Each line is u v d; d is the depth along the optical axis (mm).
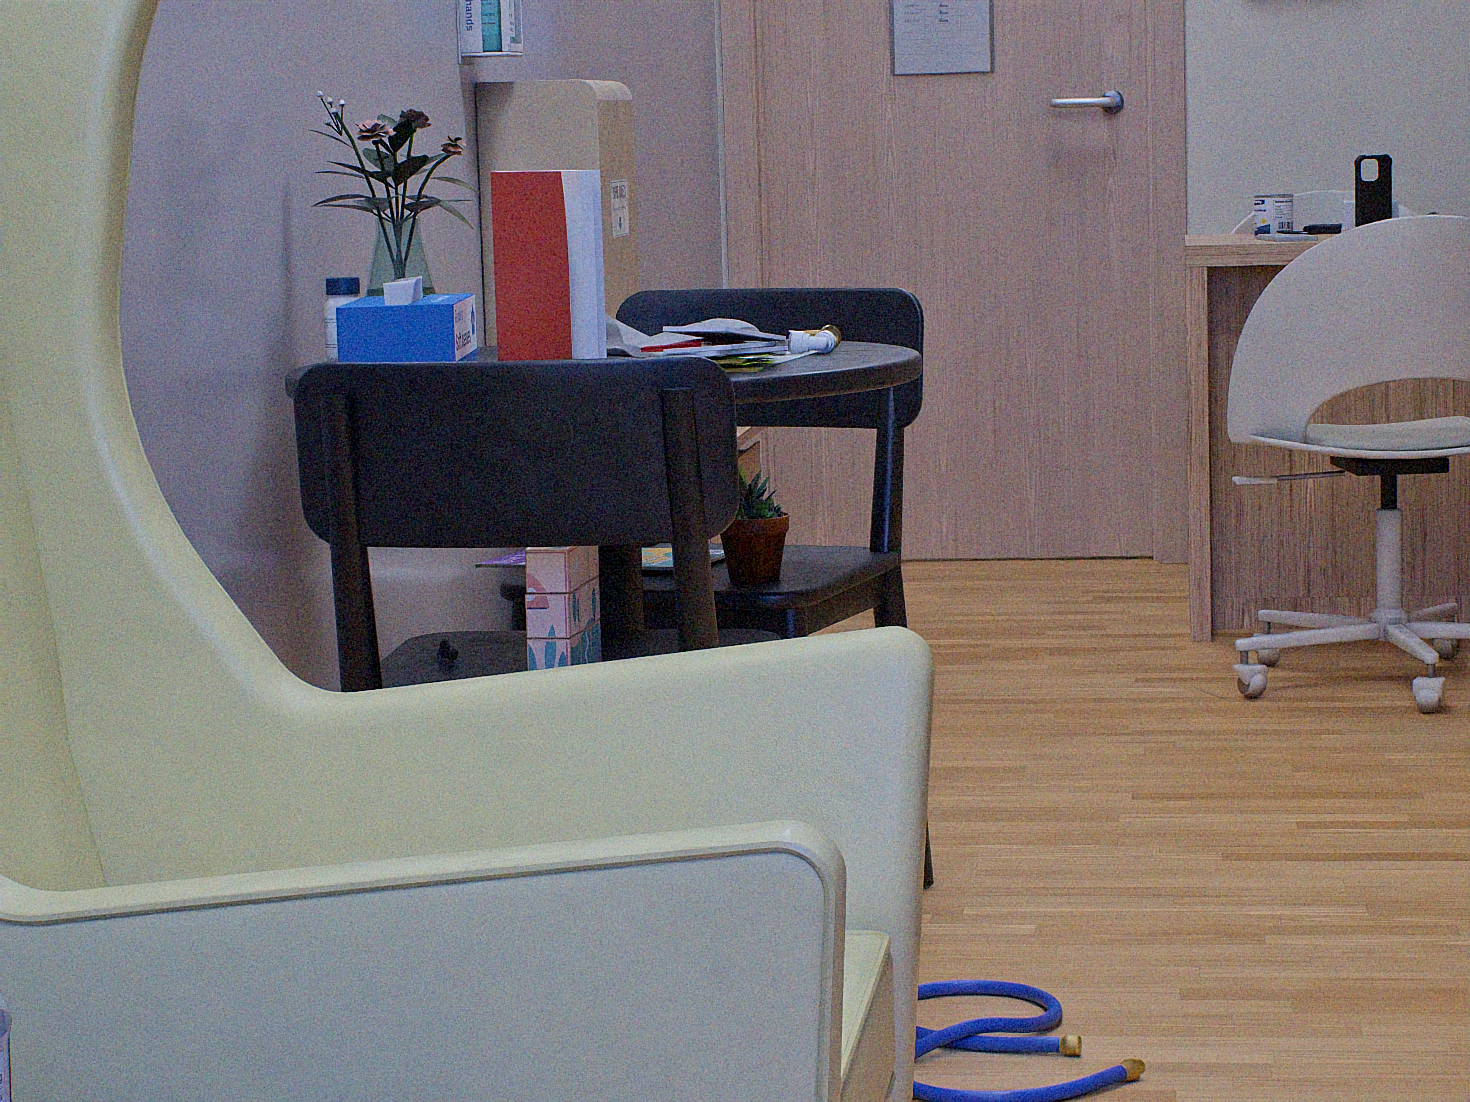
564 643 3290
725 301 4335
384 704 2348
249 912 1724
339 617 3215
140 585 2362
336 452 3151
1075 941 4000
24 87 2344
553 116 4757
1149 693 5686
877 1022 2150
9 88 2345
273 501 3683
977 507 7429
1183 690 5705
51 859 2213
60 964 1742
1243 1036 3569
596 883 1691
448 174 4593
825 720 2307
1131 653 6111
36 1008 1746
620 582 3642
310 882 1726
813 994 1683
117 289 2405
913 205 7360
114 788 2363
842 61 7339
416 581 4368
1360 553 6313
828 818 2302
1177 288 7221
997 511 7424
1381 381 5431
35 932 1744
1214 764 5054
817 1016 1686
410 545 3170
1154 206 7216
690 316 4346
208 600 2368
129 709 2364
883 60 7326
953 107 7320
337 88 3989
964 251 7358
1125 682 5803
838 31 7331
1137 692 5699
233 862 2350
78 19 2343
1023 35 7280
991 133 7316
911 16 7301
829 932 1675
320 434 3176
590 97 4746
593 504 3133
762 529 3948
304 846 2344
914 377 3554
